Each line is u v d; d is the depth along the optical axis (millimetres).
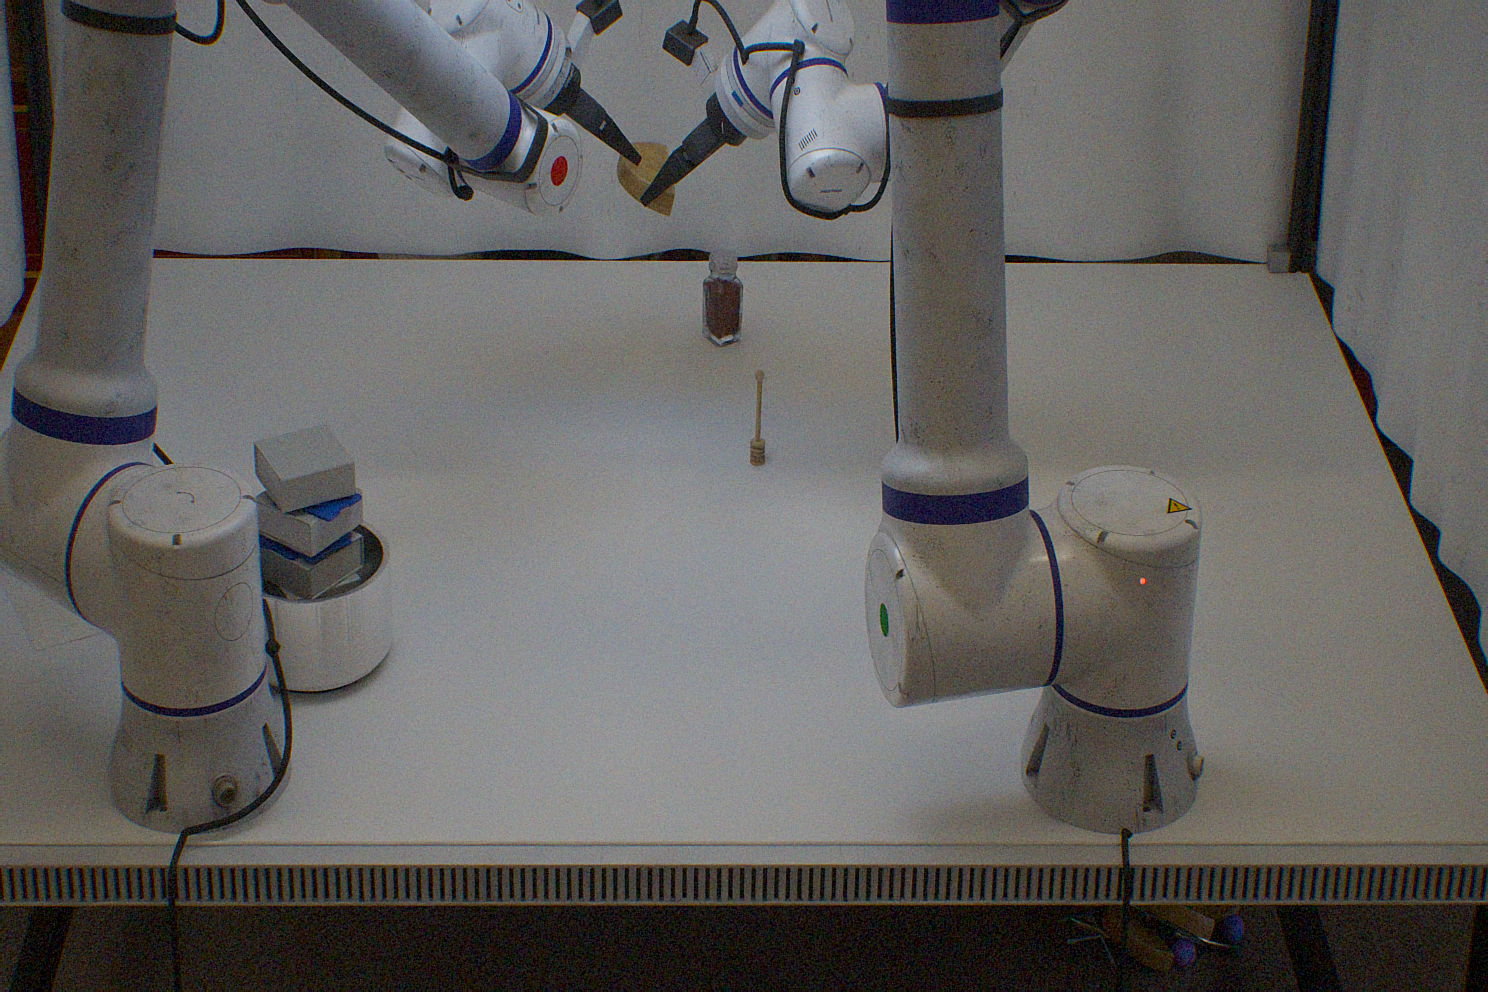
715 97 3493
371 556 3288
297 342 3916
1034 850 3001
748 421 3753
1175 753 3029
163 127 2988
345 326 3958
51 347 2998
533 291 4057
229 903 2977
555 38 3427
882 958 4319
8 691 3207
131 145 2947
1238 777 3110
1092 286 4101
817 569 3451
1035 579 2912
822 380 3851
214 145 4073
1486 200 3303
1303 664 3297
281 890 2977
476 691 3223
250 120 4072
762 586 3417
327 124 4076
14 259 3981
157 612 2914
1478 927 3108
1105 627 2935
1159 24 4049
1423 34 3639
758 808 3049
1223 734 3178
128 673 2972
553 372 3856
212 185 4096
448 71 3120
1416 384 3668
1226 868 2992
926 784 3090
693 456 3674
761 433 3727
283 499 3132
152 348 3894
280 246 4154
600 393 3810
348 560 3215
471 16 3333
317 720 3170
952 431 2876
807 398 3808
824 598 3397
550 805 3047
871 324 3990
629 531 3517
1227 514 3575
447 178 3343
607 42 4021
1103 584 2928
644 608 3372
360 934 4345
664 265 4133
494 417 3750
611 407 3778
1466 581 3448
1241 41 4051
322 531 3158
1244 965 4320
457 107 3151
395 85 3089
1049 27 4030
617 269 4120
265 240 4144
